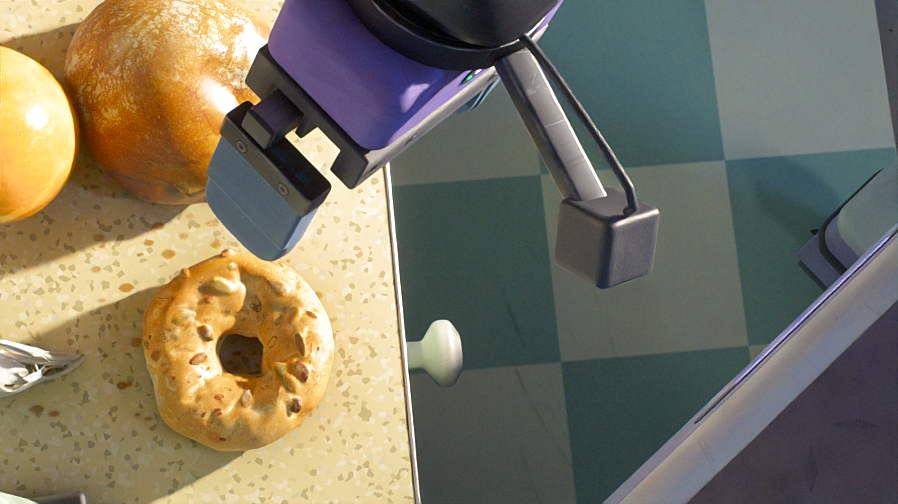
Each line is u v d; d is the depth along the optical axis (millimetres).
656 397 1785
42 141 817
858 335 828
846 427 819
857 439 819
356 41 596
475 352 1782
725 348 1798
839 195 1835
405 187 1809
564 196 604
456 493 1755
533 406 1776
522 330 1789
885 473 816
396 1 592
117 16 847
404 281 1791
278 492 862
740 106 1846
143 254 879
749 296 1809
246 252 864
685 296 1805
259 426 841
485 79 658
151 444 863
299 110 631
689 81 1847
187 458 863
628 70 1846
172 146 839
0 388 844
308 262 884
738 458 814
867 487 815
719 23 1861
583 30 1851
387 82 593
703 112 1842
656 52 1851
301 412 849
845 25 1869
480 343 1784
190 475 861
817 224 1827
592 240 593
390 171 1811
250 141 632
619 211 595
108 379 867
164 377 842
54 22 898
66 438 861
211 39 840
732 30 1860
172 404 841
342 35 596
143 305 875
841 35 1867
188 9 846
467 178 1814
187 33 837
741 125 1842
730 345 1799
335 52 596
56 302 873
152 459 861
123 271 877
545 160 604
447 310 1788
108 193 884
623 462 1771
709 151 1835
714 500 809
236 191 658
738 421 819
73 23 899
